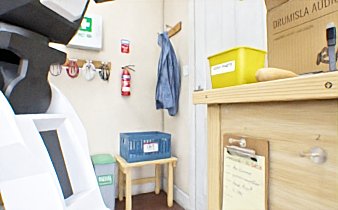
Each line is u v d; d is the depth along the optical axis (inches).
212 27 55.57
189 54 65.02
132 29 80.44
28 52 13.78
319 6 17.29
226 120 16.85
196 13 62.83
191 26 64.56
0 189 12.75
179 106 72.15
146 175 80.78
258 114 13.88
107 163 59.98
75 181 15.63
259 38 41.27
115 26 77.47
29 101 14.68
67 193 15.06
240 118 15.41
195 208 61.36
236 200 15.04
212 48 55.48
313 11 17.75
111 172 61.83
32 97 14.86
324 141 10.09
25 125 12.11
